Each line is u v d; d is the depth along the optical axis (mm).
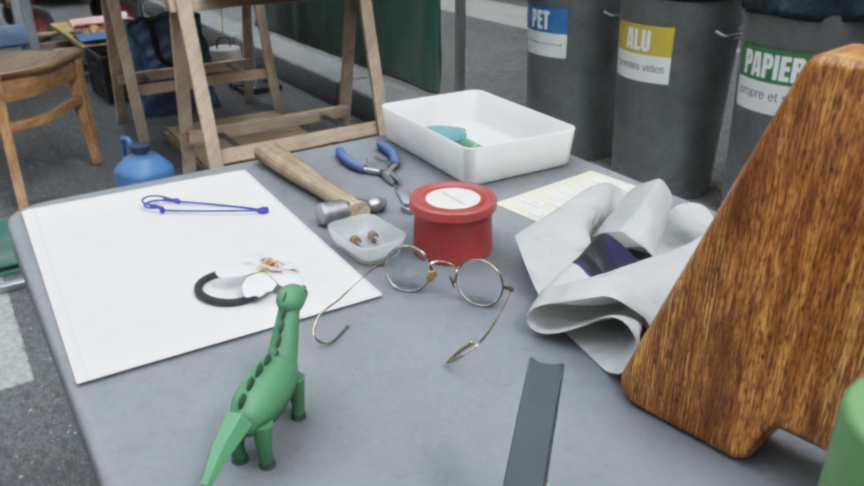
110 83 4147
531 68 2634
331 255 671
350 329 567
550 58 2540
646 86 2222
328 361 529
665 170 2301
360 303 601
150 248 686
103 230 722
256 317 577
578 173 863
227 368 522
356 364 526
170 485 422
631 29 2203
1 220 2473
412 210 657
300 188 826
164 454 445
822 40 1774
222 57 4289
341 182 842
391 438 456
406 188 818
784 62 1834
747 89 1946
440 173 866
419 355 535
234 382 508
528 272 647
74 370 516
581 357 532
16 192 2572
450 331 563
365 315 585
